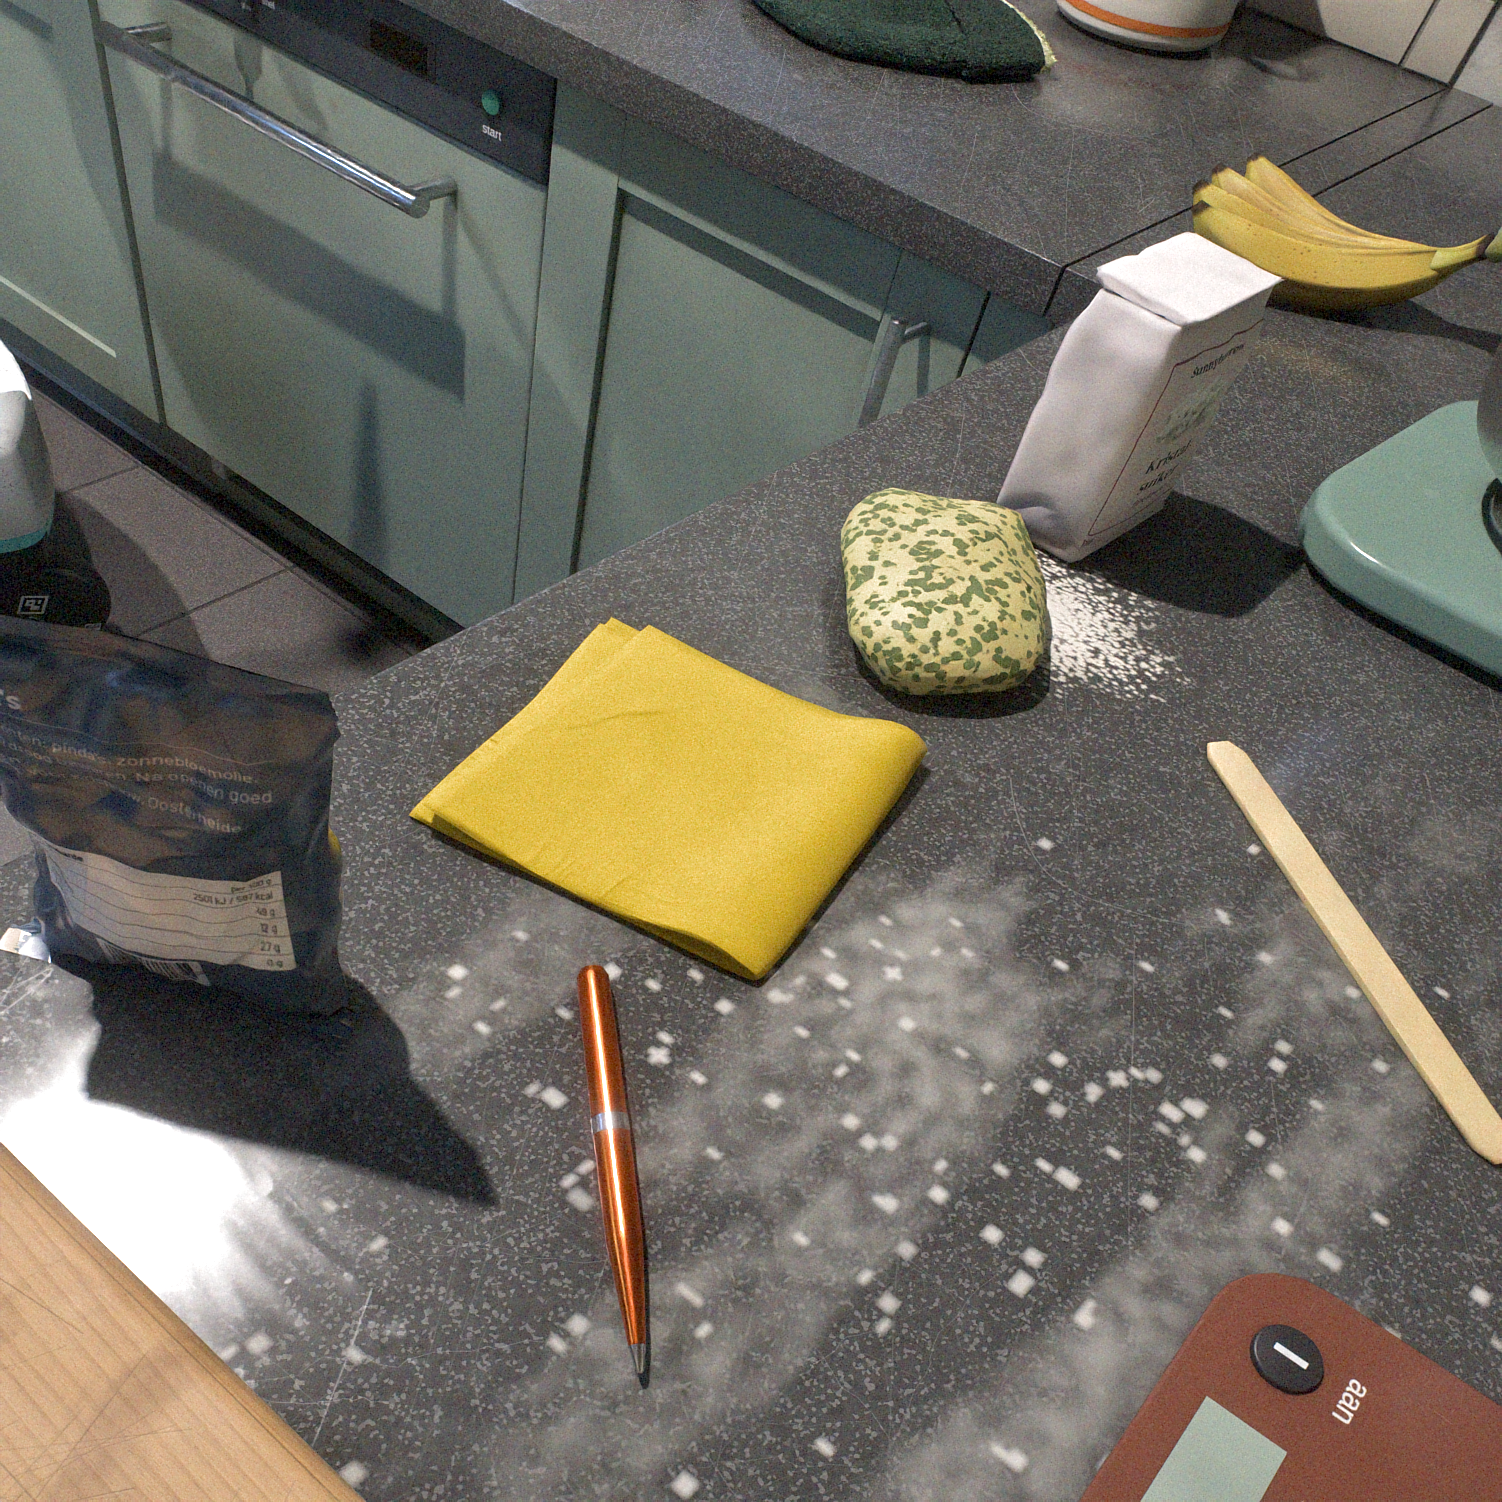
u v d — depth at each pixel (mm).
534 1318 405
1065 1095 483
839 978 501
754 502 684
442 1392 387
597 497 1371
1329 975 537
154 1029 448
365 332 1447
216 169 1446
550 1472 378
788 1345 410
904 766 557
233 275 1536
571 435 1330
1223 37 1257
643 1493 378
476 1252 415
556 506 1406
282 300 1506
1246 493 757
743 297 1118
